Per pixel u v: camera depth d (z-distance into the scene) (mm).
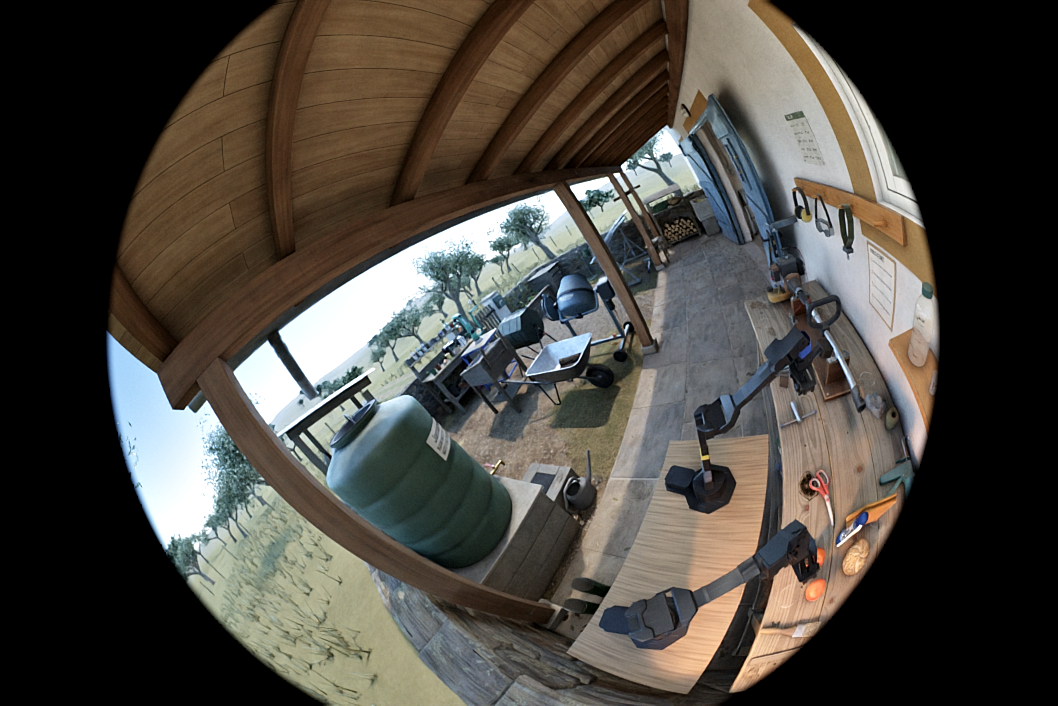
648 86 1598
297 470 500
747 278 2540
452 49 460
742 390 487
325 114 386
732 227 3180
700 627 268
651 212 5046
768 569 159
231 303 441
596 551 1295
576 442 2385
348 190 752
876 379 271
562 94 1151
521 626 811
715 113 932
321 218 739
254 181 346
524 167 1799
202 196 196
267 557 2709
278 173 359
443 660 338
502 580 1018
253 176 331
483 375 3318
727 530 510
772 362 411
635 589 531
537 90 921
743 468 650
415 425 1093
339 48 216
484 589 774
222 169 212
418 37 339
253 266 555
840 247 464
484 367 3233
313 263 682
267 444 453
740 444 737
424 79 531
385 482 880
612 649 347
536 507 1335
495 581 990
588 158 2952
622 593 542
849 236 318
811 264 859
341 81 325
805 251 891
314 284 702
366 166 725
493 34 410
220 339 399
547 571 1234
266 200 437
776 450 828
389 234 921
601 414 2511
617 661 292
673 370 2338
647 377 2520
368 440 941
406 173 903
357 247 814
